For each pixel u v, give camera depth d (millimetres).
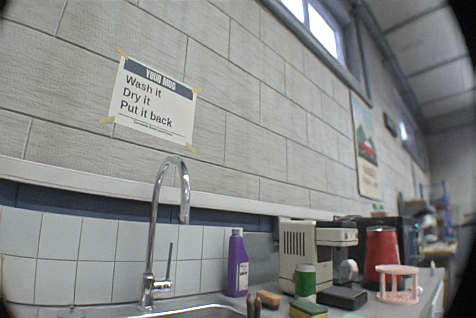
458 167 4856
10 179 468
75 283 545
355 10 2453
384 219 1083
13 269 456
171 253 660
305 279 665
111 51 706
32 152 533
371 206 1986
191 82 896
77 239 566
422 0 2616
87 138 628
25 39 544
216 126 944
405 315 550
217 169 914
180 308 619
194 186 834
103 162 648
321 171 1456
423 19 2899
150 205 647
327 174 1504
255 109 1123
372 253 881
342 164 1693
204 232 820
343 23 2549
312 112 1496
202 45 962
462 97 4482
